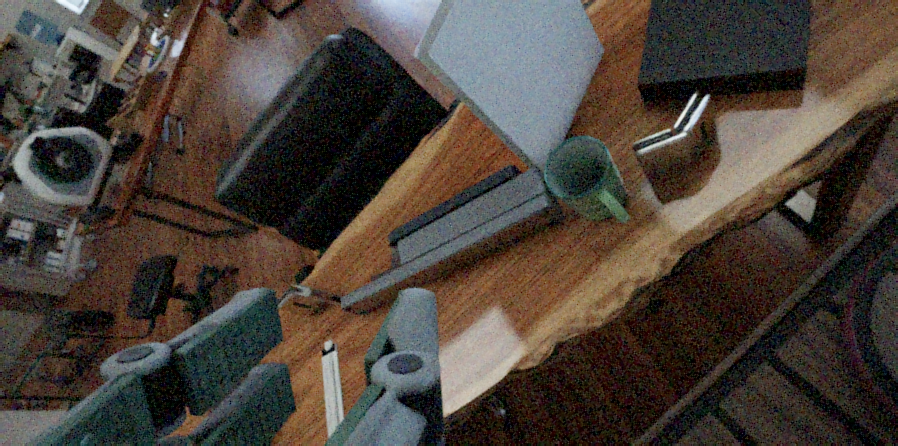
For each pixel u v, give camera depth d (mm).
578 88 693
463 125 851
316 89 879
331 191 1038
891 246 336
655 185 600
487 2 495
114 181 2254
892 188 1017
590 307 602
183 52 2286
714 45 564
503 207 666
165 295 2298
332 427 801
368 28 2679
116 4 4819
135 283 2440
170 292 2407
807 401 368
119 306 3730
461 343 703
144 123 2251
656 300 1194
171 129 4370
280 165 946
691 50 581
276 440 886
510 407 1417
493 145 791
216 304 2722
